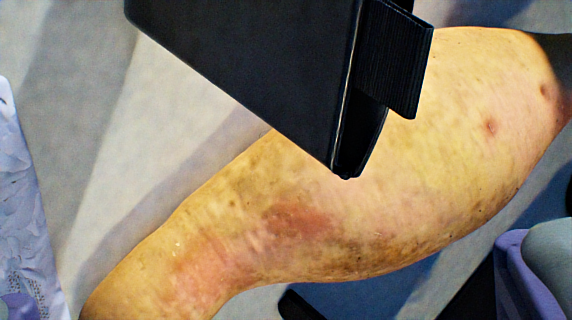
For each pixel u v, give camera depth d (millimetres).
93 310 322
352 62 225
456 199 328
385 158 320
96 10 290
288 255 326
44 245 314
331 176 318
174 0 270
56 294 327
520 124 338
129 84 309
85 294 337
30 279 316
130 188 328
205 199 328
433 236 331
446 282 468
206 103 331
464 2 386
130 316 320
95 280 337
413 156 321
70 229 320
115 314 320
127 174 324
